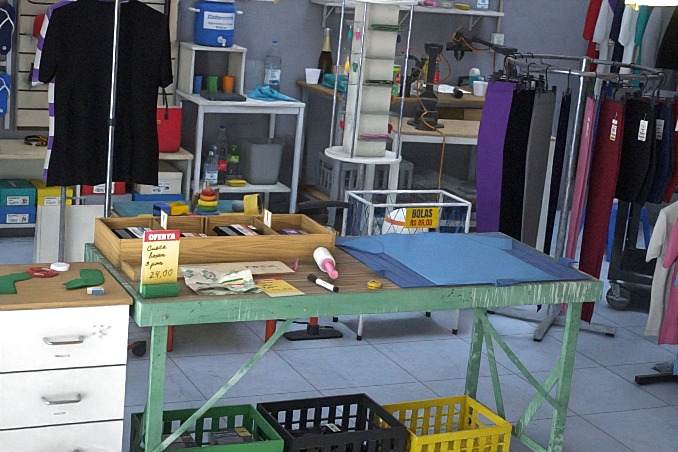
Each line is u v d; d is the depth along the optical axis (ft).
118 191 22.131
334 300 11.804
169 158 22.206
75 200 21.796
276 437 12.756
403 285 12.253
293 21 24.027
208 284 11.579
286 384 15.959
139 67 15.702
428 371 16.906
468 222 18.174
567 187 18.928
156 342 11.249
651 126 17.601
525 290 12.720
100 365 11.156
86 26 15.329
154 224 12.833
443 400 14.535
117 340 11.117
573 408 16.056
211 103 22.209
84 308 10.911
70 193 21.702
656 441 15.232
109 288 11.339
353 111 18.986
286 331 17.992
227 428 13.436
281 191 23.331
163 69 15.870
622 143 18.041
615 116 17.475
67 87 15.407
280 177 24.742
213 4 22.554
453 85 25.875
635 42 24.715
